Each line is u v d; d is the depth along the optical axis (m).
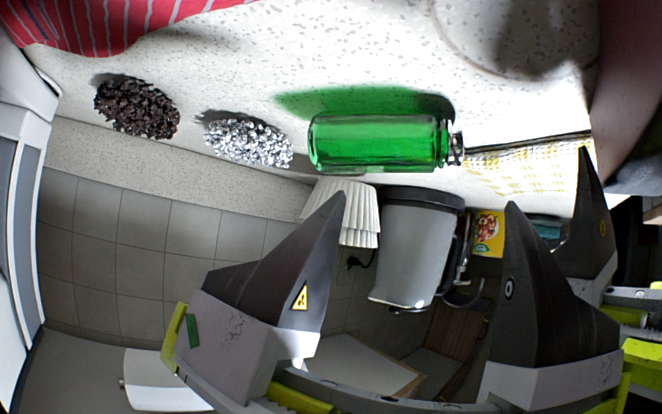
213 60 0.103
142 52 0.083
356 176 0.358
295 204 0.514
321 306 0.081
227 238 0.426
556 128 0.086
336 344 0.572
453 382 0.749
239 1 0.058
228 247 0.427
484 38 0.057
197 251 0.384
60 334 0.139
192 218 0.378
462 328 0.971
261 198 0.460
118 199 0.278
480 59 0.069
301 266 0.067
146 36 0.070
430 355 0.996
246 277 0.068
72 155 0.196
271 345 0.052
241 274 0.069
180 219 0.362
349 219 0.272
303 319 0.068
